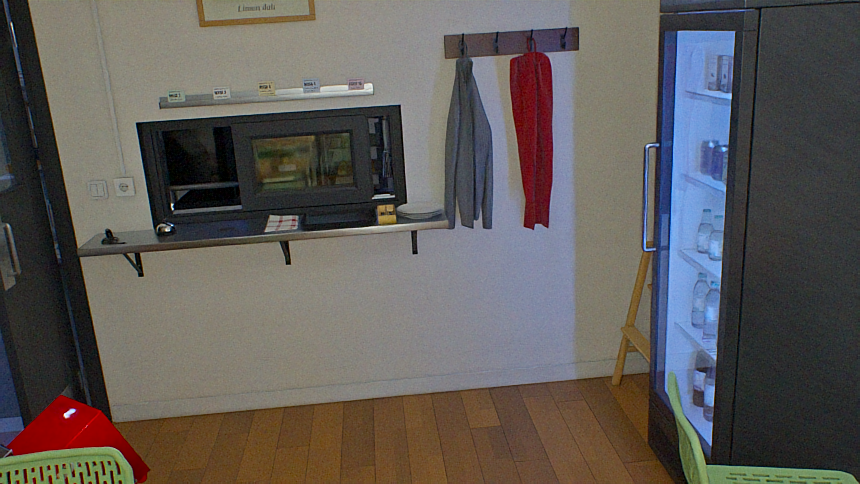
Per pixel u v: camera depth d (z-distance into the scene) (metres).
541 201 3.434
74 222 3.313
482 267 3.539
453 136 3.211
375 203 3.471
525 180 3.312
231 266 3.432
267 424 3.488
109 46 3.121
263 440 3.353
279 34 3.166
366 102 3.277
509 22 3.234
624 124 3.404
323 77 3.231
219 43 3.155
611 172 3.463
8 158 7.794
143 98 3.191
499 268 3.548
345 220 3.255
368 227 3.173
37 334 3.080
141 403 3.573
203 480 3.078
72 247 3.335
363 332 3.579
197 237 3.169
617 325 3.685
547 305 3.623
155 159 3.339
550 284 3.593
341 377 3.635
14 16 3.055
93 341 3.466
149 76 3.168
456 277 3.542
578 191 3.475
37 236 3.158
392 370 3.648
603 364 3.726
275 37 3.168
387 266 3.497
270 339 3.548
